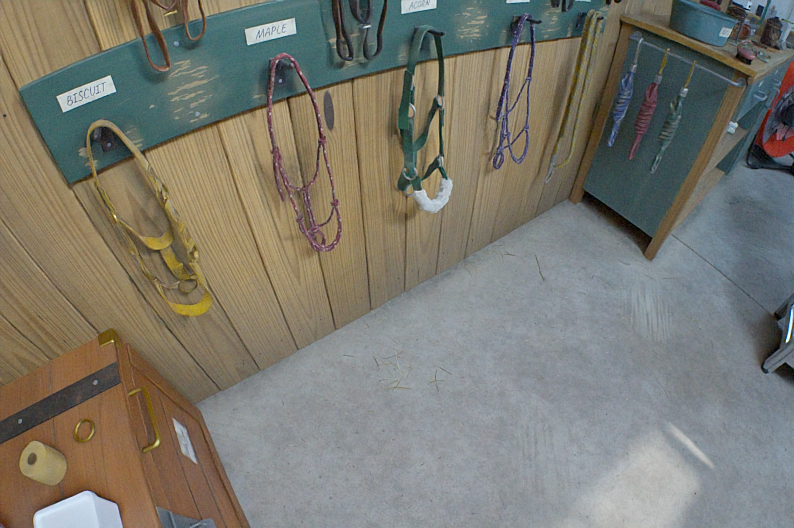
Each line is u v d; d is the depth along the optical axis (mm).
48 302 585
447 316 1267
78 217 545
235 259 817
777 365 951
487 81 917
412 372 1131
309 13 555
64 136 443
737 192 1756
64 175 475
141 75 466
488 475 908
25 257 513
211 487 732
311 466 938
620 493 832
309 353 1181
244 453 956
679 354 1106
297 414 1042
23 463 409
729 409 944
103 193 507
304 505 864
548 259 1429
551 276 1370
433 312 1279
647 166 1256
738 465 816
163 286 684
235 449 963
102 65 422
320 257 976
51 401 535
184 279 736
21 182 448
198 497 628
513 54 820
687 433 917
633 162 1303
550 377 1095
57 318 615
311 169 790
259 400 1069
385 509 859
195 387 996
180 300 789
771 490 737
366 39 618
